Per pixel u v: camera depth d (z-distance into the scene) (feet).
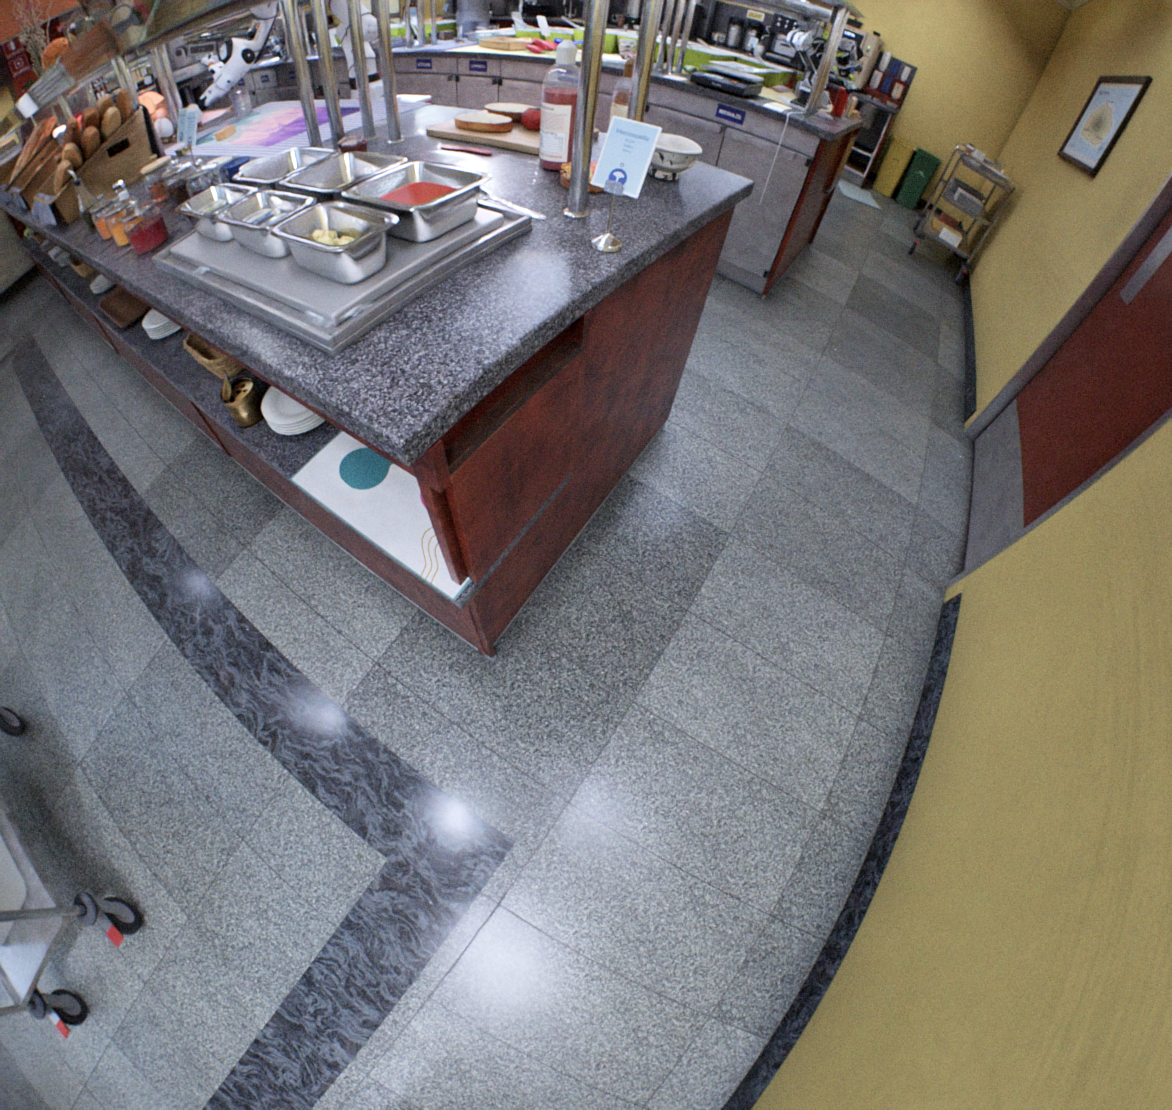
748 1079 2.489
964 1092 1.119
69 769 2.966
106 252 2.099
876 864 3.264
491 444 1.960
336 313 1.576
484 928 3.060
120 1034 1.917
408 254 1.781
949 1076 1.276
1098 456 3.016
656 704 3.986
